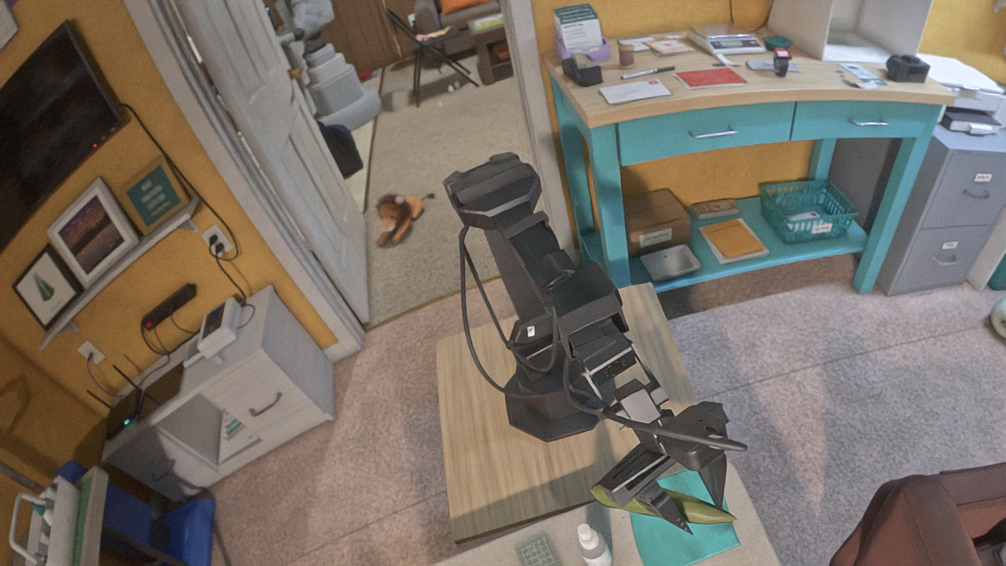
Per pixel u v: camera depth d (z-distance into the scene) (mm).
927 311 1862
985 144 1235
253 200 945
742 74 944
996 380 1774
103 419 1134
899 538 794
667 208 1545
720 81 911
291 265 1223
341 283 1516
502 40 2859
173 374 1112
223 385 1173
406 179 2096
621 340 446
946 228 1560
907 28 971
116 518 1050
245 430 1484
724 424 428
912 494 758
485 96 2426
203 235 927
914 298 1881
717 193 1762
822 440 1642
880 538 896
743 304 1812
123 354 1024
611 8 933
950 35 1201
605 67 947
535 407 847
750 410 1664
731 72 935
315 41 1678
